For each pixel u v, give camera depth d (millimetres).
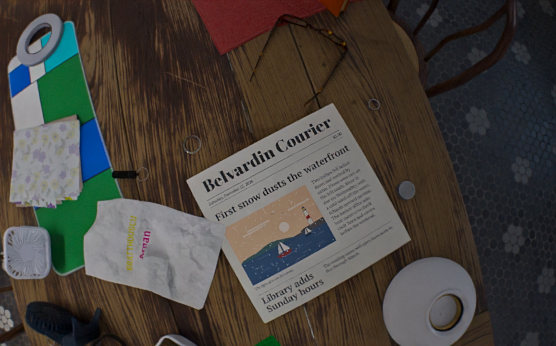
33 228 516
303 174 594
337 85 624
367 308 569
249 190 590
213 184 592
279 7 647
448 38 800
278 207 586
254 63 630
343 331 563
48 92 621
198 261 573
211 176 593
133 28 643
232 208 586
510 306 1287
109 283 572
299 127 606
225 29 639
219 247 573
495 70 1445
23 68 631
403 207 593
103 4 654
